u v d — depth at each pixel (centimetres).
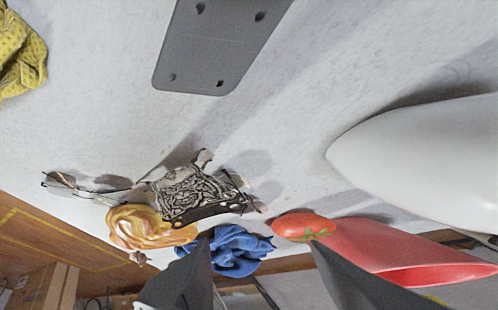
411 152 11.2
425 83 12.6
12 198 147.1
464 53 11.3
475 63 11.6
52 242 206.3
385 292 5.5
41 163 21.3
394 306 5.0
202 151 18.3
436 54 11.5
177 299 7.6
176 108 15.3
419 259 17.3
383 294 5.4
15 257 255.6
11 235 201.1
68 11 11.4
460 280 18.8
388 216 23.4
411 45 11.3
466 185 9.4
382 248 19.3
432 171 10.4
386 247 19.2
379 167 12.6
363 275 6.2
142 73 13.6
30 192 25.7
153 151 18.8
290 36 11.4
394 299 5.2
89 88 14.7
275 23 10.4
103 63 13.3
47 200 26.9
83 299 418.5
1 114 17.0
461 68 11.9
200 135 17.0
